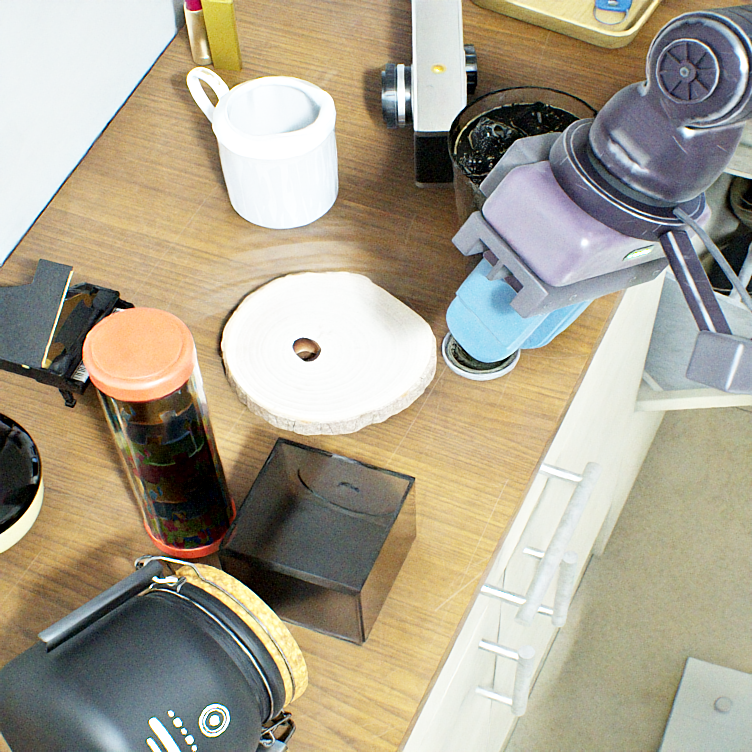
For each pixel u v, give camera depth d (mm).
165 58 1136
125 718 741
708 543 1919
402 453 950
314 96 996
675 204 689
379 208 1055
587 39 1125
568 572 1141
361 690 868
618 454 1581
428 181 1054
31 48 997
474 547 915
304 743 852
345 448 953
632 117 665
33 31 992
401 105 1039
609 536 1886
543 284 691
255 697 795
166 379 742
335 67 1127
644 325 1347
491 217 697
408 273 1025
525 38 1138
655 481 1968
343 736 854
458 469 944
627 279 738
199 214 1056
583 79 1115
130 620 776
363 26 1149
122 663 756
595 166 683
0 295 937
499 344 751
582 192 677
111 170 1079
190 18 1090
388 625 889
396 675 873
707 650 1843
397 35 1143
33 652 774
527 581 1242
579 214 677
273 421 957
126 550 919
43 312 931
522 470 942
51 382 943
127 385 740
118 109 1138
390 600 898
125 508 934
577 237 671
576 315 764
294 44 1140
